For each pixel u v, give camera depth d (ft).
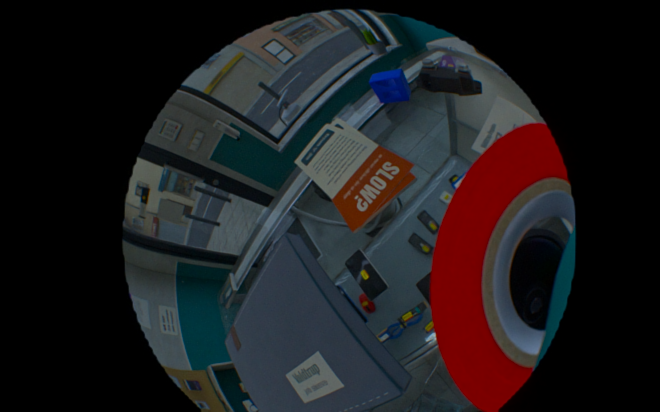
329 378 0.484
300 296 0.623
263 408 0.641
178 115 1.507
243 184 3.892
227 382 2.813
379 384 0.398
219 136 2.621
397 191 0.599
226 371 3.098
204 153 2.631
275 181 4.416
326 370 0.497
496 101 0.415
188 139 2.120
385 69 3.344
